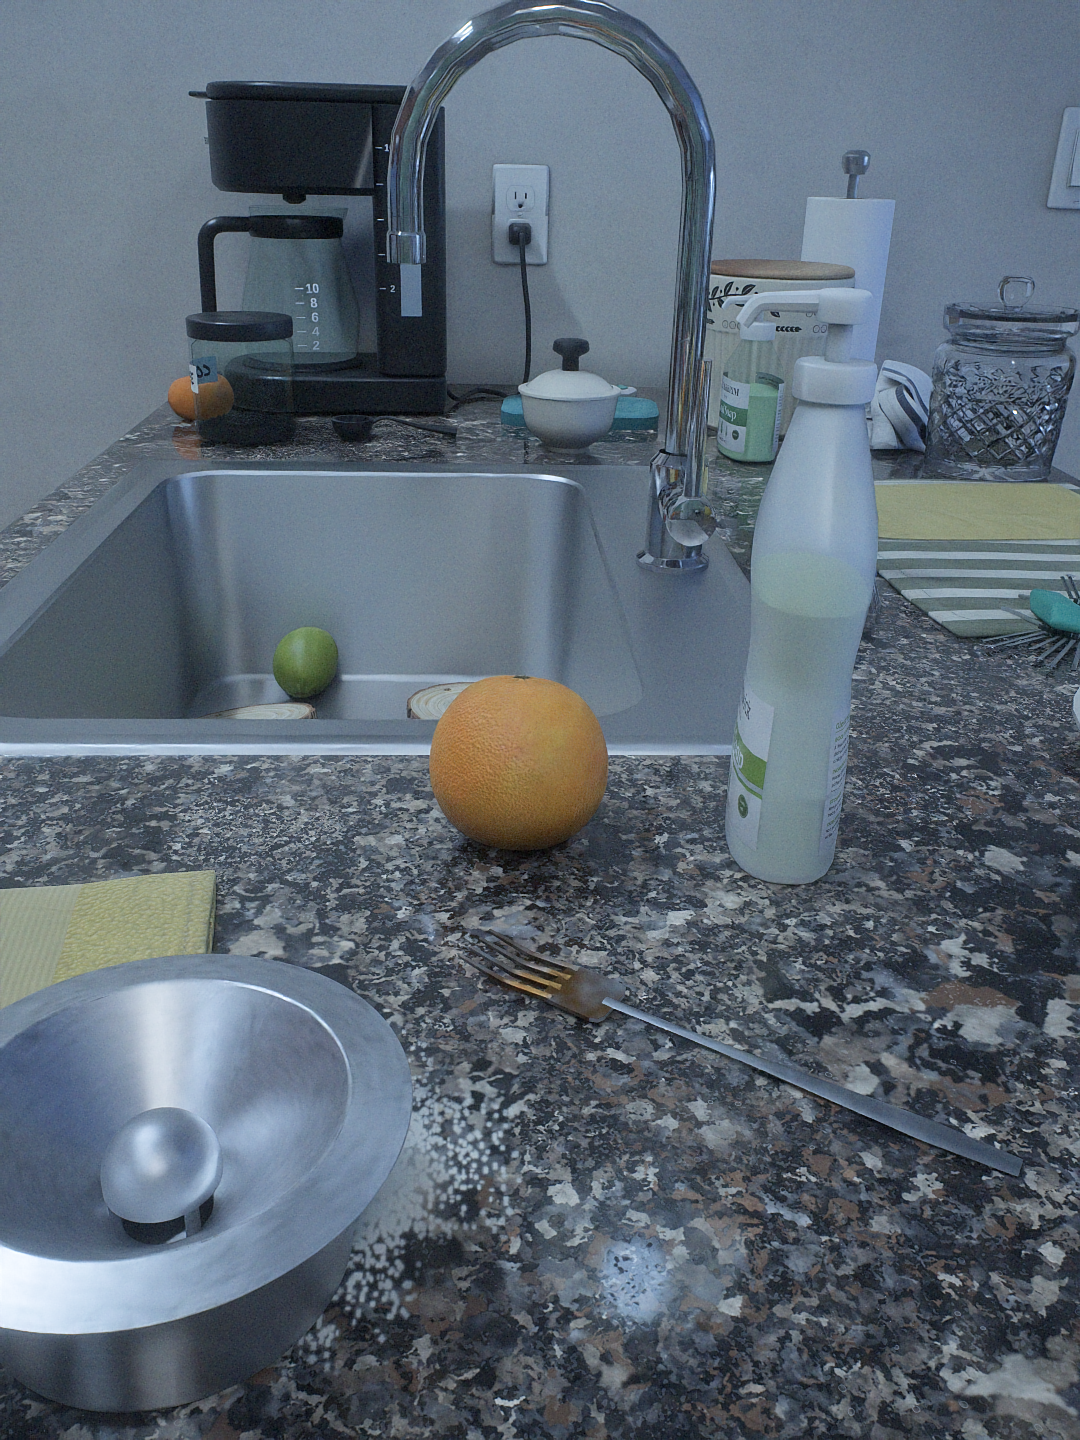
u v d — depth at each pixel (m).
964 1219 0.343
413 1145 0.364
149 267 1.512
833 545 0.441
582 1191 0.349
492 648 1.191
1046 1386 0.297
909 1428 0.286
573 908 0.481
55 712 0.786
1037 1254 0.333
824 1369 0.299
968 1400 0.293
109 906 0.454
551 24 0.733
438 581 1.163
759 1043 0.410
